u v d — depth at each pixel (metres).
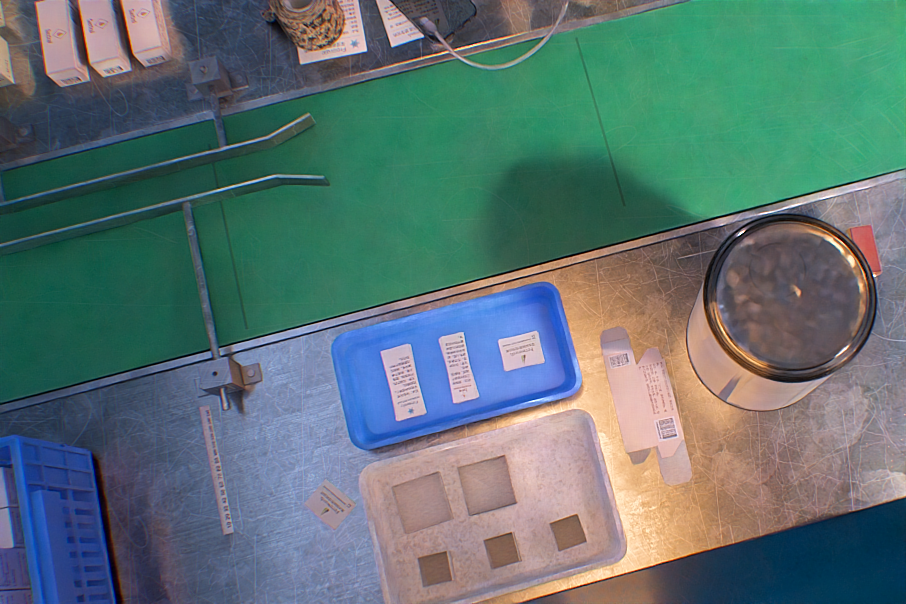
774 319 1.067
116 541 1.246
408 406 1.272
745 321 1.067
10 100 1.365
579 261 1.316
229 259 1.317
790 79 1.366
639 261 1.317
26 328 1.299
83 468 1.229
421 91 1.364
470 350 1.290
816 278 1.076
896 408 1.277
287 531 1.248
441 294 1.308
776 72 1.368
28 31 1.385
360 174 1.340
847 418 1.275
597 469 1.250
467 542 1.241
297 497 1.257
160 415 1.278
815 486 1.258
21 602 1.127
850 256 1.080
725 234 1.324
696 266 1.316
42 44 1.340
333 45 1.379
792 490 1.257
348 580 1.236
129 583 1.236
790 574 1.986
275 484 1.260
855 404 1.279
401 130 1.352
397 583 1.228
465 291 1.309
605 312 1.303
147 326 1.299
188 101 1.364
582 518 1.247
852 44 1.376
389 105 1.360
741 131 1.351
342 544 1.245
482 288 1.311
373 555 1.242
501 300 1.286
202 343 1.294
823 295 1.073
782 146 1.347
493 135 1.351
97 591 1.194
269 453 1.268
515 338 1.291
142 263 1.316
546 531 1.244
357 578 1.237
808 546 1.997
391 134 1.351
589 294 1.308
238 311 1.303
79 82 1.367
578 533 1.242
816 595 1.978
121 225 1.313
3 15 1.389
